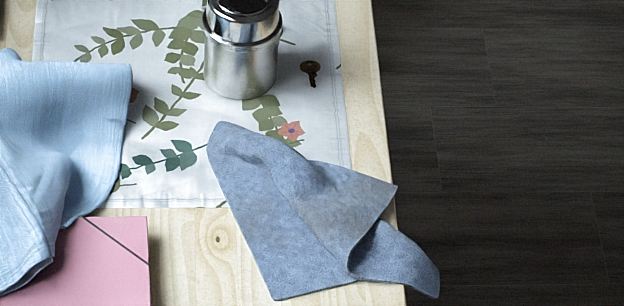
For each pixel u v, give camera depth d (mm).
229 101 2072
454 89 3170
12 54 2021
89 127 2009
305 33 2157
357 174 2002
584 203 3005
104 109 2013
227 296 1882
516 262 2910
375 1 3313
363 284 1903
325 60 2127
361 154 2030
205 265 1908
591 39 3279
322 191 1961
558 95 3175
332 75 2111
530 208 2991
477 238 2940
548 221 2974
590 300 2865
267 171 1993
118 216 1947
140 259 1873
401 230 2942
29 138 1964
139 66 2103
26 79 1966
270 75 2071
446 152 3066
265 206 1962
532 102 3160
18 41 2121
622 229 2971
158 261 1908
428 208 2978
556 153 3080
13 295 1830
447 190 3007
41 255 1823
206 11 2026
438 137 3089
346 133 2049
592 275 2900
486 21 3294
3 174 1870
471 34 3268
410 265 1917
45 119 1978
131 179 1983
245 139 1992
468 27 3280
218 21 2003
